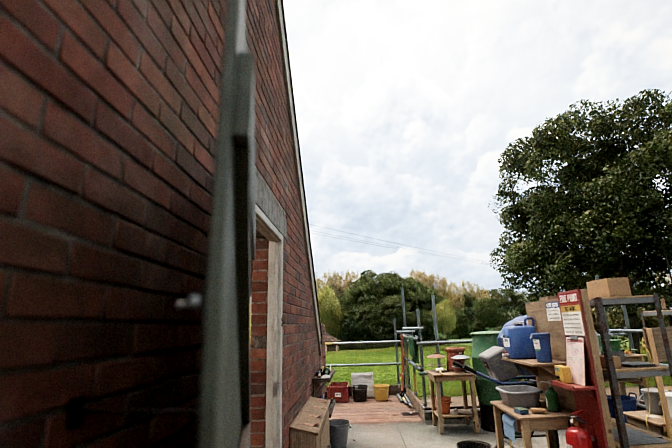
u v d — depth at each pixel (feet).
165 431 3.093
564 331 8.490
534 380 11.397
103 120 2.482
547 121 91.519
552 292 86.070
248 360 3.047
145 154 2.994
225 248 1.544
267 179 7.323
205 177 4.212
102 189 2.450
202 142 4.170
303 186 11.918
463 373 15.599
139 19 2.957
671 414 10.214
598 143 98.105
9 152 1.757
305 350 11.469
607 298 7.815
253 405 7.759
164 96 3.344
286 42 9.705
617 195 76.421
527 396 9.042
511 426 8.766
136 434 2.689
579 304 7.867
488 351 11.627
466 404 16.470
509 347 9.786
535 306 10.049
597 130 93.750
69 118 2.172
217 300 1.437
